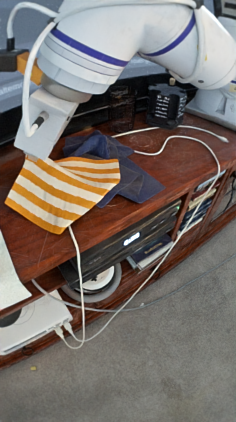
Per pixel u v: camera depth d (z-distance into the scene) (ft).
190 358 2.287
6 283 0.895
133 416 1.842
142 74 1.768
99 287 1.877
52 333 2.098
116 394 2.022
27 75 0.487
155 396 2.001
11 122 1.382
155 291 2.866
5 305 0.965
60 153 1.499
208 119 1.885
